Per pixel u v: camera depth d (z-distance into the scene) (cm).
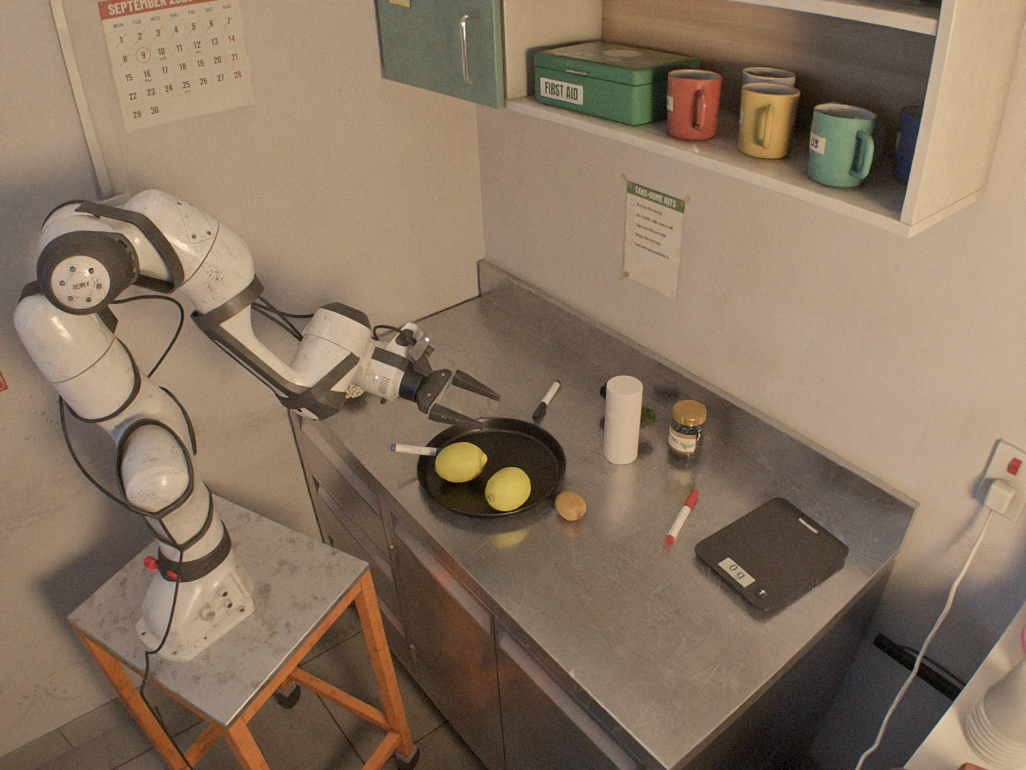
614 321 163.4
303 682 176.4
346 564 133.1
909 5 75.3
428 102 164.5
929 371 106.3
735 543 120.2
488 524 128.9
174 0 121.7
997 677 86.5
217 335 99.2
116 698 182.7
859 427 121.1
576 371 166.6
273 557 134.9
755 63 109.1
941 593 118.5
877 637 132.4
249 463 178.3
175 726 186.6
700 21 113.7
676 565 119.4
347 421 154.8
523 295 181.2
